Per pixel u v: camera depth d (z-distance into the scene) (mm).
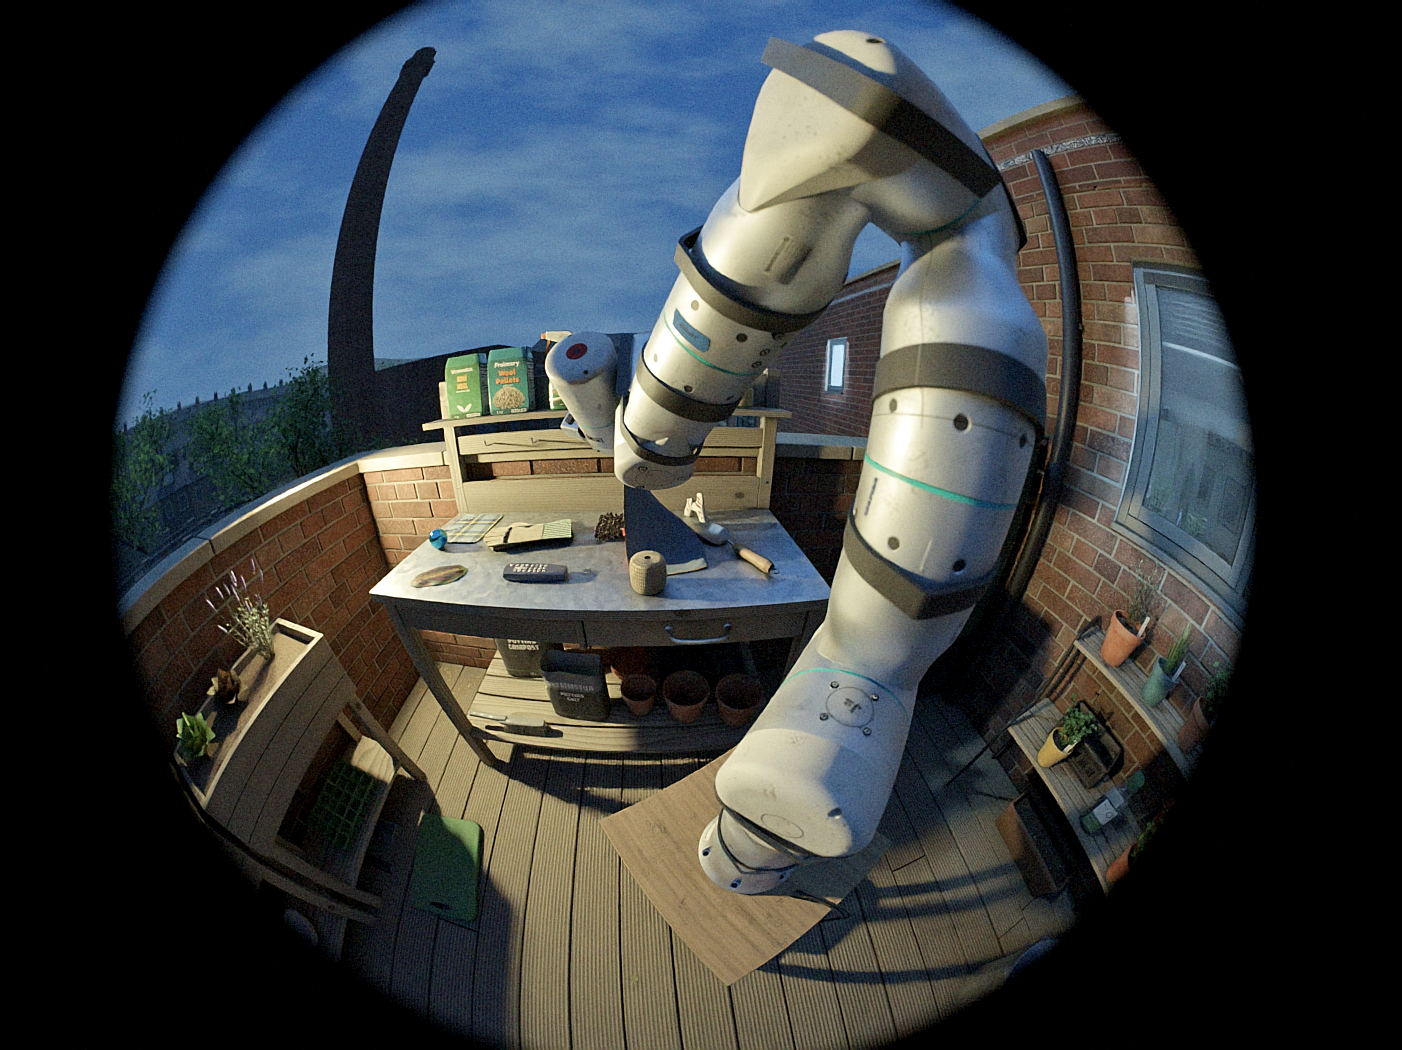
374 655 972
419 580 635
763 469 1063
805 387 4890
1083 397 552
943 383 113
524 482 1019
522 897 479
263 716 241
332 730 607
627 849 337
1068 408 598
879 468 164
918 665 176
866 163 74
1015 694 798
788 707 198
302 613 628
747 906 244
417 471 1020
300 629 509
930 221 99
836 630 216
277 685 324
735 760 175
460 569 701
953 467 125
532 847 664
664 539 800
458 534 876
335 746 589
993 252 91
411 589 610
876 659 188
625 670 1170
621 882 597
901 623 160
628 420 351
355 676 827
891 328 142
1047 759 398
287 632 504
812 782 134
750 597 660
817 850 135
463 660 1381
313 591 699
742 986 237
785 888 264
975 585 133
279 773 206
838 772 138
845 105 52
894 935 282
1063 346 556
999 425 106
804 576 729
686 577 729
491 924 348
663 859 324
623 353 411
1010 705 805
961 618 149
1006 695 844
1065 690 557
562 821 781
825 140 71
